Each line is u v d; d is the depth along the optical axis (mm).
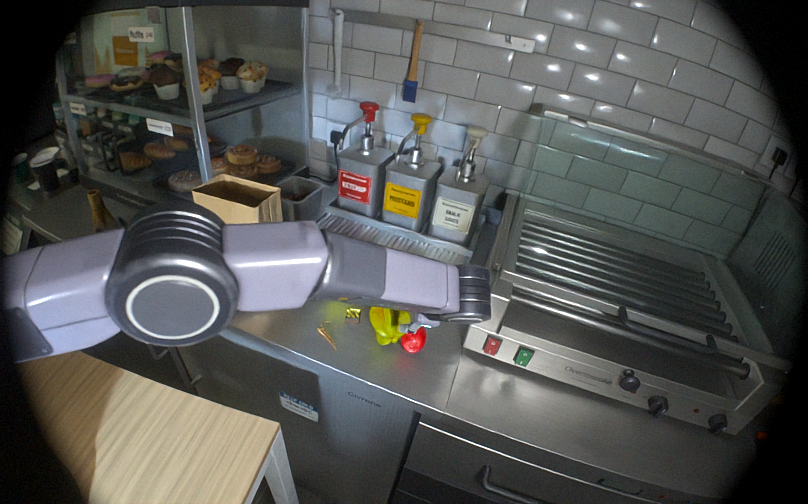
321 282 262
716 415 562
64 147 1218
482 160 1042
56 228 826
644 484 523
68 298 186
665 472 531
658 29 720
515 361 646
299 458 996
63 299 184
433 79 965
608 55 790
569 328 667
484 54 887
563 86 864
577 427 592
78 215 885
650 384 579
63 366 535
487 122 978
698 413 578
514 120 951
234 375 834
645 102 814
